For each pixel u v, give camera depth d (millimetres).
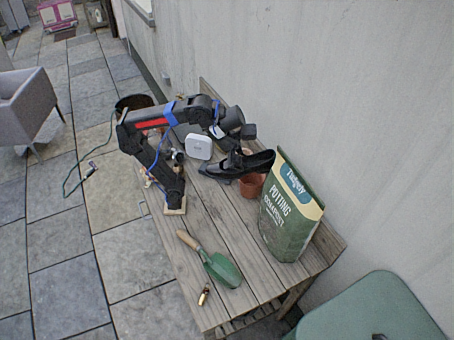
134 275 1785
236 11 965
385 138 584
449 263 502
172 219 1071
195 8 1288
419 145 505
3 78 2336
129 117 767
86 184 2311
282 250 887
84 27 5151
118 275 1782
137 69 3684
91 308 1624
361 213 740
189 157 1294
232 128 764
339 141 734
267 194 864
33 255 1853
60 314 1582
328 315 587
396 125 544
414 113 492
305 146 891
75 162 2491
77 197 2219
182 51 1711
